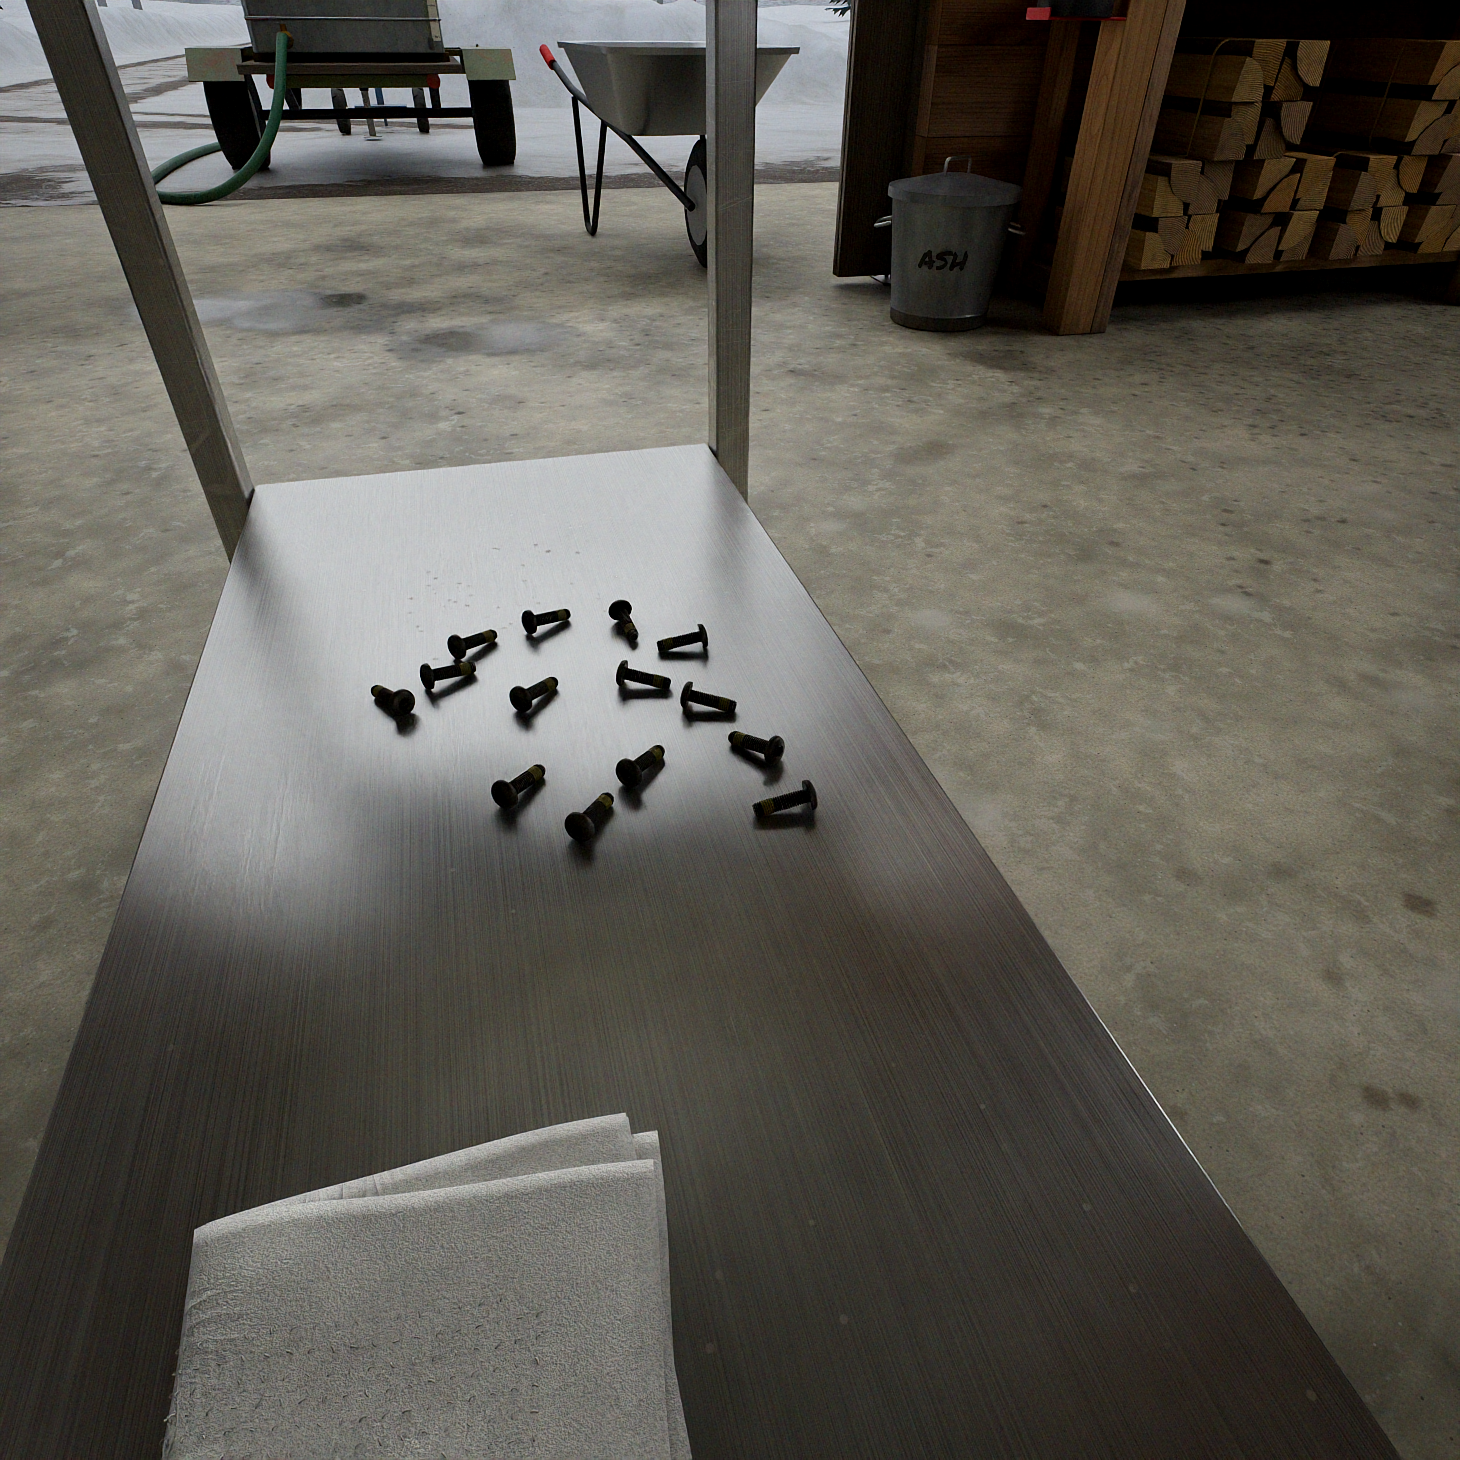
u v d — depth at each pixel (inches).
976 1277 14.48
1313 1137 25.35
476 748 24.82
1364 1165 24.74
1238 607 48.28
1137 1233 15.03
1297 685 42.64
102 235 125.50
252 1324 13.10
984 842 34.34
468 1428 12.23
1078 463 63.80
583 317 93.53
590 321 92.33
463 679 27.38
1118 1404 13.17
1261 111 84.36
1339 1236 23.29
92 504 57.17
